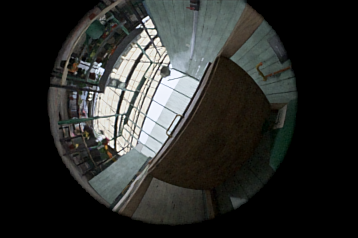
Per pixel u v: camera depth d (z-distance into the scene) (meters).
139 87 2.322
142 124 2.519
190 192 0.193
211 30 0.351
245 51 0.293
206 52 0.726
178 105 1.991
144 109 2.710
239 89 0.174
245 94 0.167
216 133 0.187
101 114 3.596
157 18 0.385
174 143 0.213
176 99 2.010
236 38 0.078
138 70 3.307
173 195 0.158
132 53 3.428
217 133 0.187
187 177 0.193
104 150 0.881
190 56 1.002
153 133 2.116
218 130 0.187
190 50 0.862
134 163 1.487
